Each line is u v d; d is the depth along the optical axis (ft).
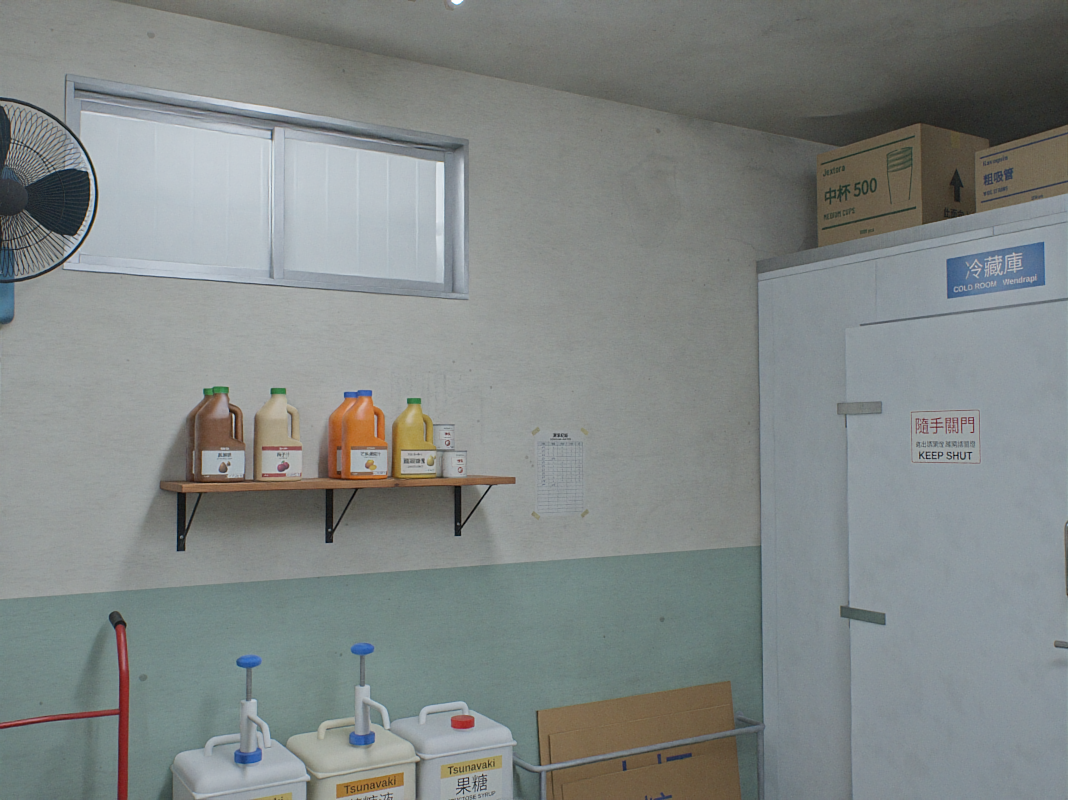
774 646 13.176
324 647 10.437
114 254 9.912
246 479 10.062
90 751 9.299
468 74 11.519
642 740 12.206
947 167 12.218
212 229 10.393
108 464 9.465
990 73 11.609
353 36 10.498
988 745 10.221
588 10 9.885
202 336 9.936
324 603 10.454
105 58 9.582
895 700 11.188
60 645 9.207
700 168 13.178
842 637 12.220
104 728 9.365
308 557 10.387
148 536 9.619
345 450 9.841
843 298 12.303
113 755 9.396
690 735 12.564
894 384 11.278
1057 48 10.877
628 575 12.374
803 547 12.777
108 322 9.510
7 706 8.976
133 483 9.569
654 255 12.751
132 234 10.002
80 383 9.370
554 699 11.787
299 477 9.523
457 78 11.447
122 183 9.973
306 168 10.806
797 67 11.405
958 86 12.031
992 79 11.802
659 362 12.729
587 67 11.385
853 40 10.643
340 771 9.330
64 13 9.416
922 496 10.939
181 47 9.936
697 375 13.028
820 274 12.622
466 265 11.396
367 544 10.710
